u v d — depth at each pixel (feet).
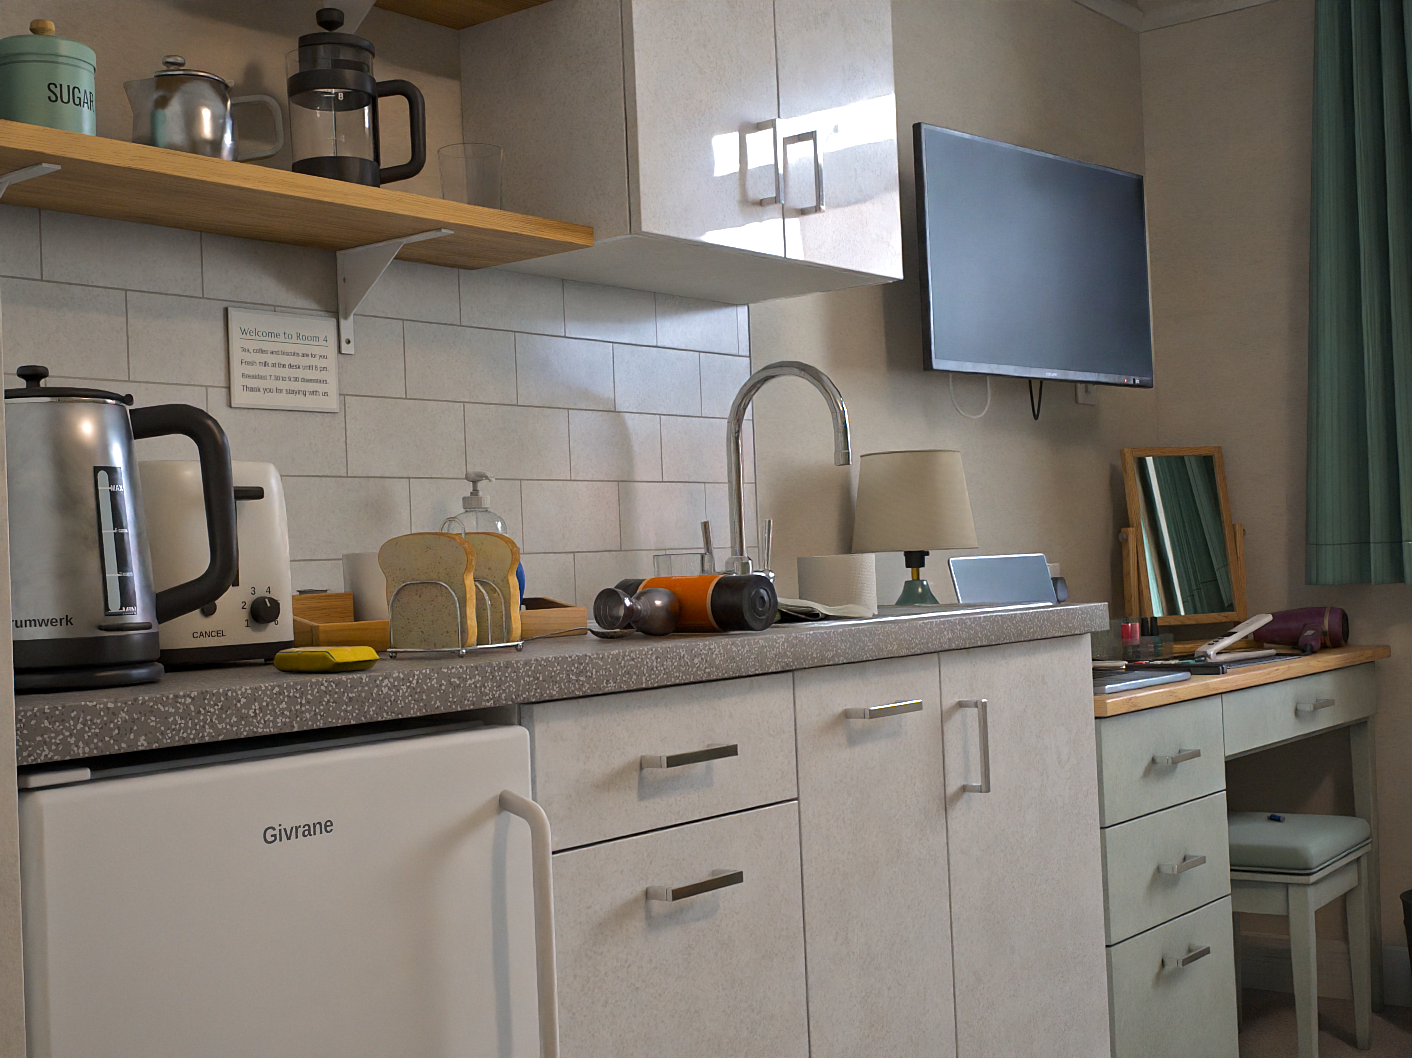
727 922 5.858
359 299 7.052
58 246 6.135
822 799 6.316
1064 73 12.277
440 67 7.634
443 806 4.811
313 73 6.494
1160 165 13.174
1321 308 11.994
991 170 10.375
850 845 6.439
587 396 8.230
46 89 5.533
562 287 8.132
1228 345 12.860
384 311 7.284
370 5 6.997
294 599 6.359
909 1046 6.682
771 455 9.381
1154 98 13.199
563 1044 5.224
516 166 7.515
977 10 11.357
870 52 8.486
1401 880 12.130
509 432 7.818
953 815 7.011
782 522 9.429
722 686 5.898
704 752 5.639
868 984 6.487
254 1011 4.298
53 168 5.457
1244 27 12.768
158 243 6.451
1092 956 7.880
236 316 6.690
